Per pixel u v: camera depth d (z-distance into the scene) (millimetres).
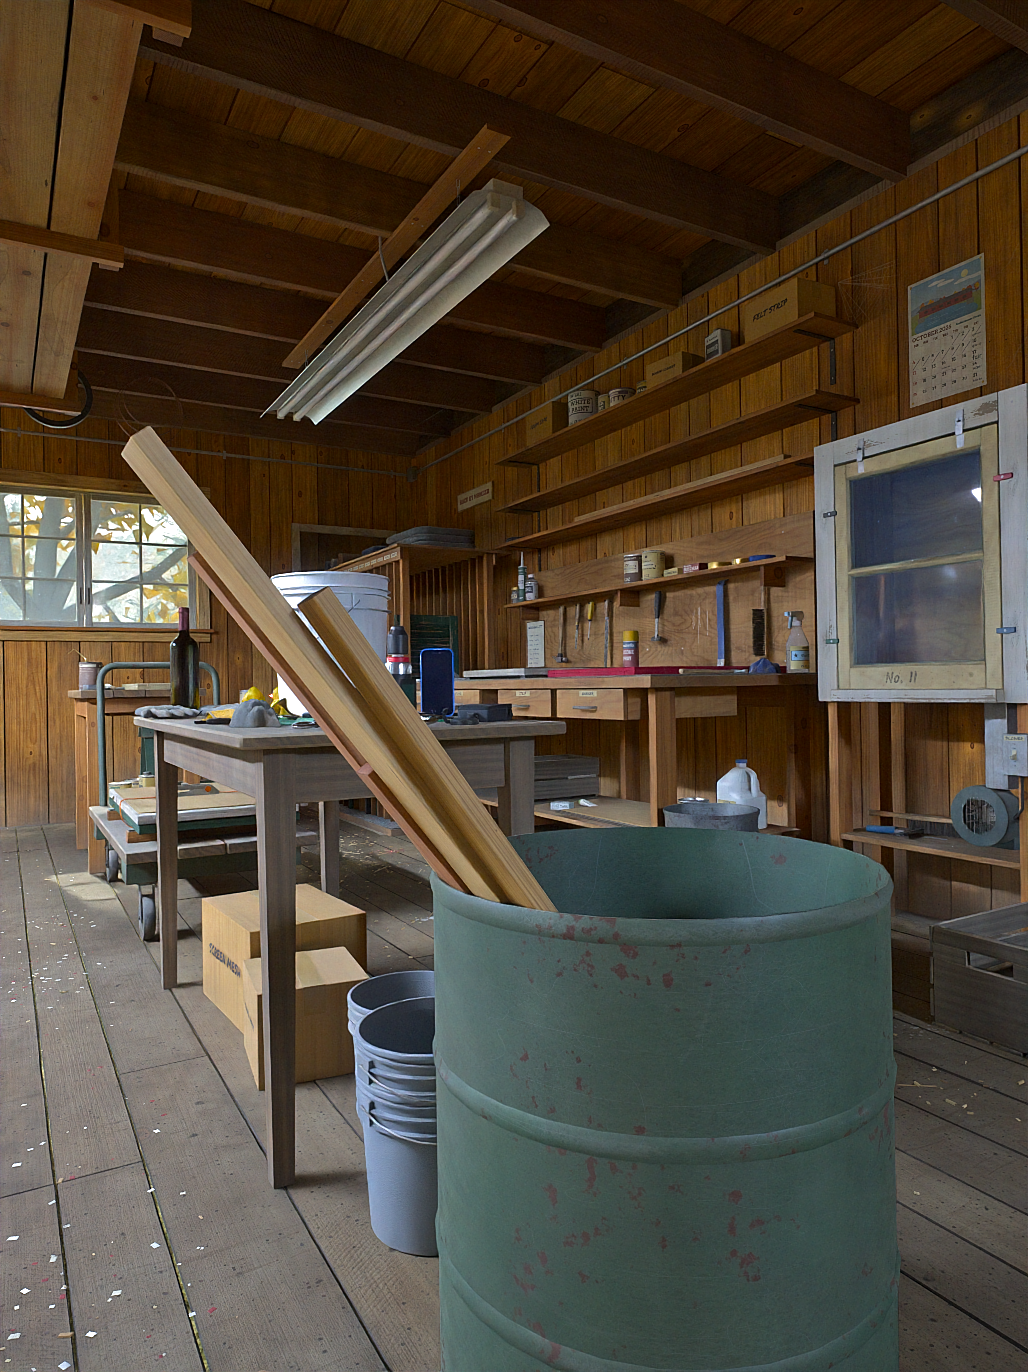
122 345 4653
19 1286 1245
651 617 4226
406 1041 1496
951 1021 2081
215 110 3064
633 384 4483
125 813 3130
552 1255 827
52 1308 1199
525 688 3609
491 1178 876
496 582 5741
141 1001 2379
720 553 3817
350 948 2233
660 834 1303
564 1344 822
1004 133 2824
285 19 2636
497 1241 869
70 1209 1430
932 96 3053
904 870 3169
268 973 1470
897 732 3187
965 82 2960
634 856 1307
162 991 2456
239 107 3051
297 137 3222
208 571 816
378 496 6760
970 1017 2040
